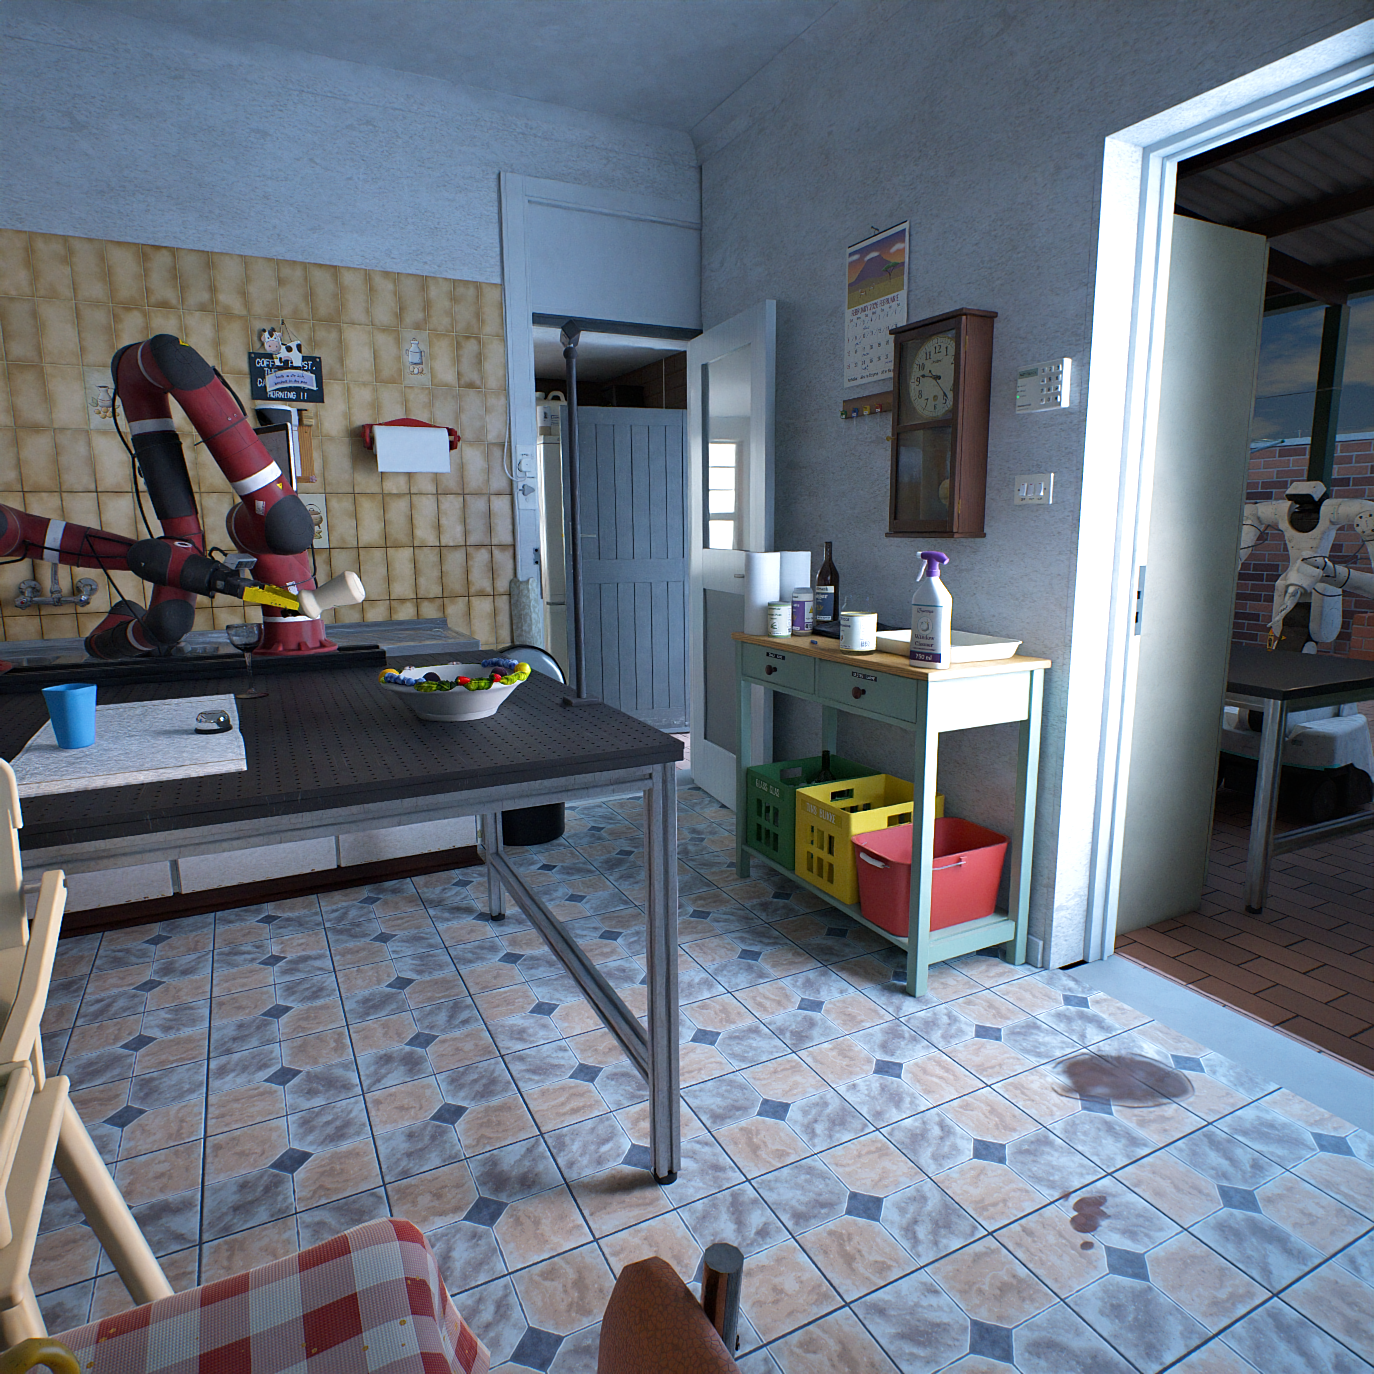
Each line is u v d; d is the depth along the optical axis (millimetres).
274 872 2812
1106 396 2130
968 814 2589
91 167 2754
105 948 2539
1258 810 2655
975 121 2333
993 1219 1520
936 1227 1504
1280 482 7242
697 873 3059
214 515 3051
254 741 1495
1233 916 2682
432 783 1291
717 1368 370
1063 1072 1928
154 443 1919
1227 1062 1955
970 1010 2179
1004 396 2331
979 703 2193
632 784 1448
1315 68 1696
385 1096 1867
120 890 2621
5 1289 709
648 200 3554
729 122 3365
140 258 2842
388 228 3165
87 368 2824
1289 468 7170
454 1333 556
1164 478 2347
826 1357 1269
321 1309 486
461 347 3335
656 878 1496
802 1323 1325
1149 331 2135
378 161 3117
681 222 3640
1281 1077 1900
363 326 3172
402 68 3009
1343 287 4191
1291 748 3492
